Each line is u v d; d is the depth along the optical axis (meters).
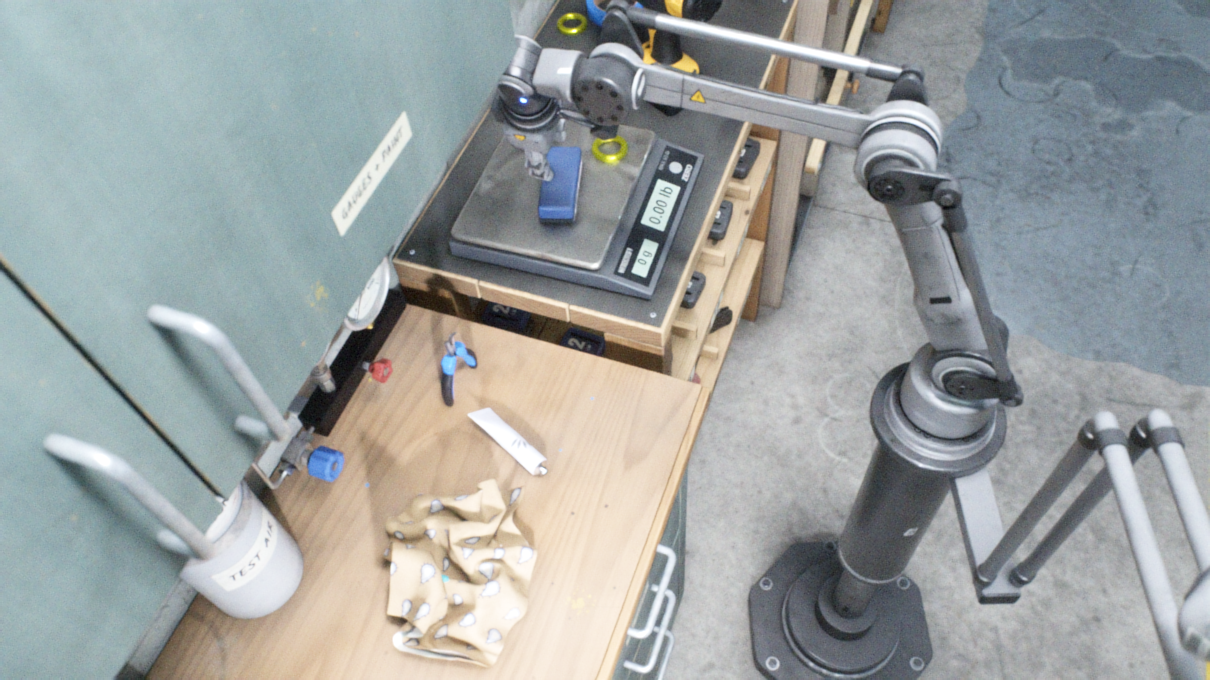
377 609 1.073
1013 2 3.063
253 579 1.006
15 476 0.441
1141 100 2.766
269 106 0.547
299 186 0.595
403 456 1.187
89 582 0.507
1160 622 0.641
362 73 0.629
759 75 1.512
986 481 1.146
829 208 2.592
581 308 1.262
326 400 1.104
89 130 0.430
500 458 1.178
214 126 0.507
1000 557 0.995
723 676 1.880
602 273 1.247
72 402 0.462
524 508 1.136
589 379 1.239
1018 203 2.559
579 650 1.034
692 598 1.976
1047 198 2.564
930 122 0.843
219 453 0.587
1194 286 2.367
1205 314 2.316
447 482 1.163
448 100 0.757
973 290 0.887
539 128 1.021
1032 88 2.821
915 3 3.093
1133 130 2.696
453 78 0.755
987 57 2.914
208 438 0.573
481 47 0.789
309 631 1.063
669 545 1.468
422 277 1.336
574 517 1.126
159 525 0.550
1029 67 2.876
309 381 1.204
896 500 1.284
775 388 2.264
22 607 0.466
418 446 1.194
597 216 1.284
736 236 1.723
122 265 0.470
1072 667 1.853
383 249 0.719
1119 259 2.429
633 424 1.196
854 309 2.387
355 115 0.635
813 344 2.332
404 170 0.718
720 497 2.106
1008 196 2.576
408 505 1.125
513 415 1.213
